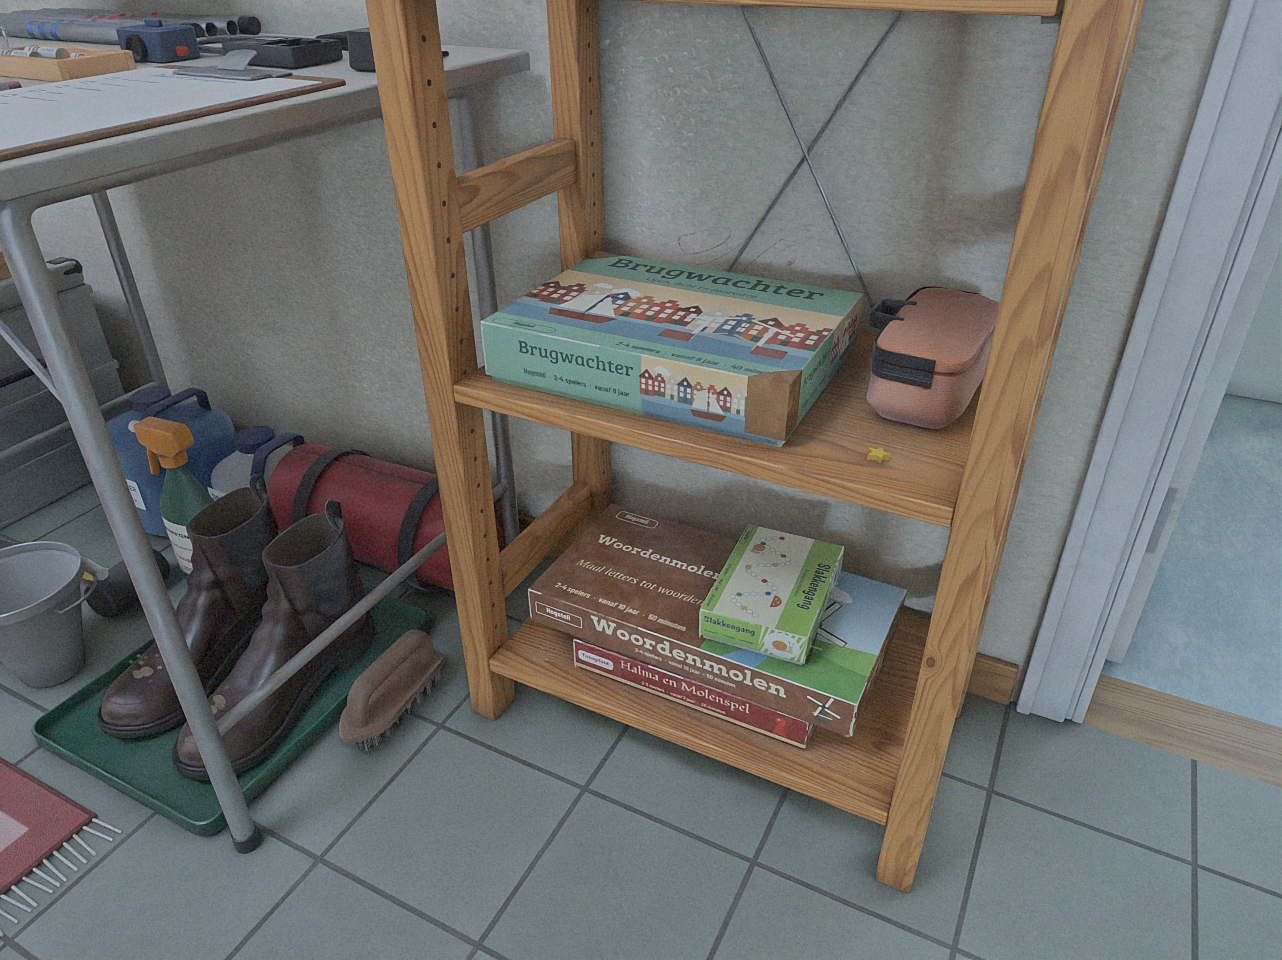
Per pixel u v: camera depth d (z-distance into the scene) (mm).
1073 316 857
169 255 1444
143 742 1053
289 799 988
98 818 969
